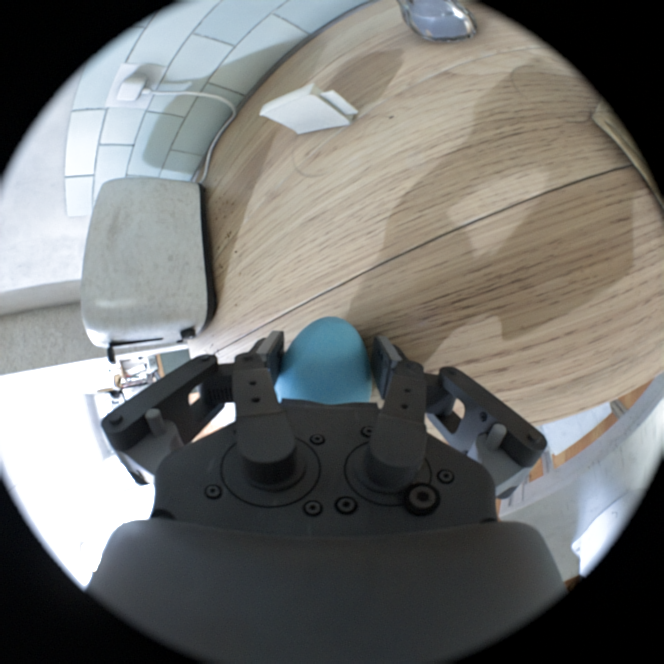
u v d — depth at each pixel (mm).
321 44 125
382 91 108
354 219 146
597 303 56
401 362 98
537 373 84
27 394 681
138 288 206
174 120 206
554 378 77
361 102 122
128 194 199
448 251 110
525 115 54
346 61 116
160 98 149
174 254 246
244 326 250
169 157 277
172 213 250
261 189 209
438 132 96
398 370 90
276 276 204
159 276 227
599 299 55
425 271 121
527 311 86
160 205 237
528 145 62
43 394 1054
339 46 114
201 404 88
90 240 159
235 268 252
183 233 260
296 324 193
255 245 221
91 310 162
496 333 99
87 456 1897
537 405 83
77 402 2334
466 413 71
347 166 142
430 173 107
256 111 210
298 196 176
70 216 226
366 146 129
